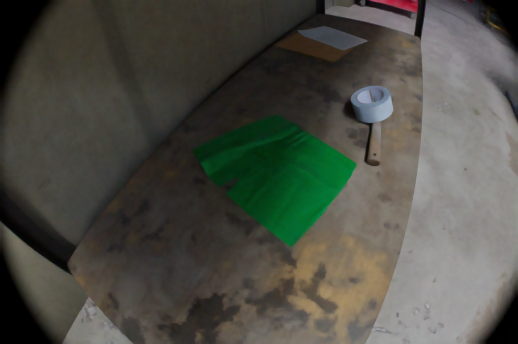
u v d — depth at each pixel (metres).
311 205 0.523
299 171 0.581
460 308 0.467
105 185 0.589
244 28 0.893
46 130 0.378
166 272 0.450
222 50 0.838
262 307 0.400
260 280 0.433
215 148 0.651
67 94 0.403
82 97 0.444
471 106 1.021
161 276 0.444
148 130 0.679
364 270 0.423
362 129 0.656
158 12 0.533
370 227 0.478
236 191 0.561
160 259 0.468
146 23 0.518
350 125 0.669
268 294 0.415
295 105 0.740
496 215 0.623
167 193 0.574
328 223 0.495
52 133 0.396
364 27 1.191
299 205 0.525
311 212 0.512
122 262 0.463
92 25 0.383
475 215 0.645
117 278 0.438
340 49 0.976
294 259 0.454
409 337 0.460
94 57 0.431
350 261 0.439
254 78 0.860
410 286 0.554
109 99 0.520
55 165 0.425
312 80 0.825
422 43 1.548
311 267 0.441
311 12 1.384
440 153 0.834
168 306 0.404
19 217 0.312
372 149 0.576
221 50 0.833
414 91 0.766
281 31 1.153
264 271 0.444
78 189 0.505
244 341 0.359
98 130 0.520
